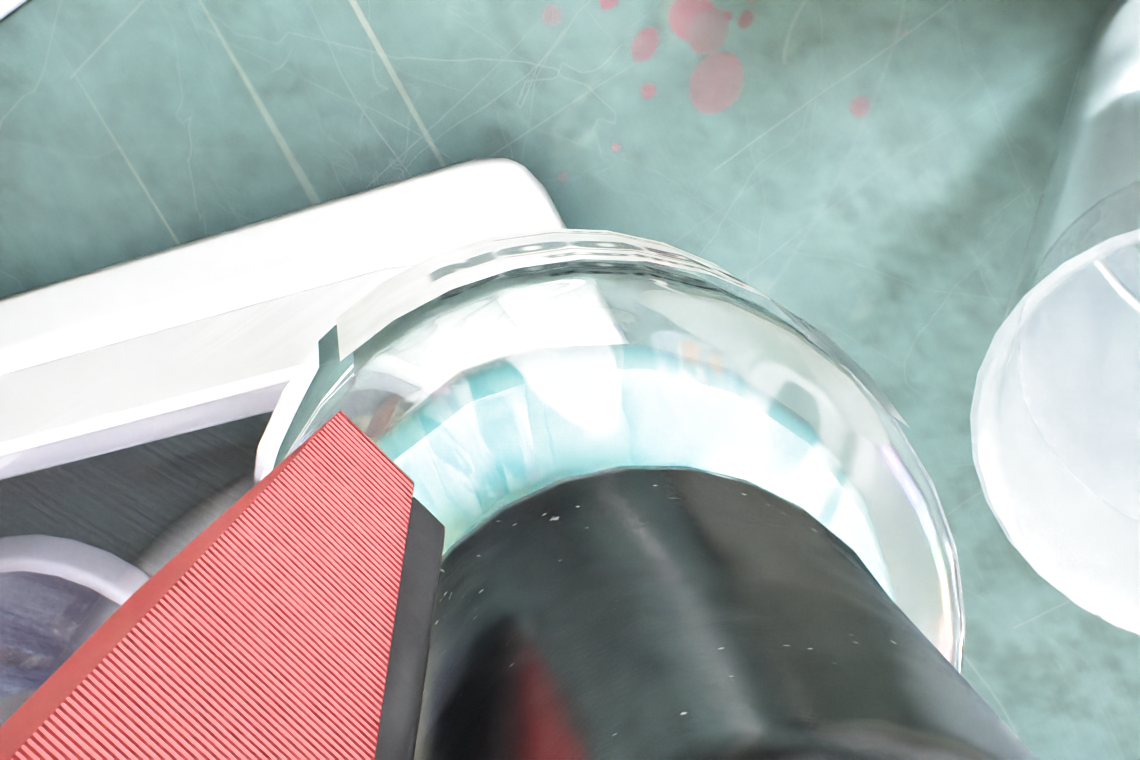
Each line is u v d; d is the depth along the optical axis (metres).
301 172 0.364
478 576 0.094
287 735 0.069
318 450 0.085
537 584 0.087
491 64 0.346
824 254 0.351
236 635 0.071
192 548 0.084
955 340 0.354
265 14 0.350
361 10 0.346
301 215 0.354
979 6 0.324
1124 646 0.377
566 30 0.341
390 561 0.083
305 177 0.364
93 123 0.368
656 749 0.067
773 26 0.333
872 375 0.360
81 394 0.339
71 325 0.359
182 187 0.370
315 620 0.076
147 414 0.328
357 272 0.336
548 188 0.356
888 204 0.344
